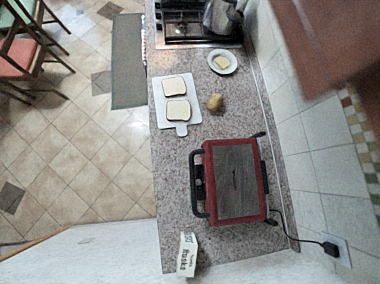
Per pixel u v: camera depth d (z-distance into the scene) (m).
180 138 0.695
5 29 1.271
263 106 0.752
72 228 1.294
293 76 0.549
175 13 0.826
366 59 0.111
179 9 0.858
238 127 0.727
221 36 0.796
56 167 1.460
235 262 0.597
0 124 1.503
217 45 0.817
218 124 0.723
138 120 1.628
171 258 0.587
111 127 1.591
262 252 0.615
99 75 1.711
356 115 0.357
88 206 1.409
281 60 0.599
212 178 0.553
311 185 0.516
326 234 0.456
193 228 0.619
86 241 0.956
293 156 0.596
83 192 1.432
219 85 0.768
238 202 0.540
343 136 0.394
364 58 0.113
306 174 0.536
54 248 0.888
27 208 1.355
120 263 0.679
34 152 1.472
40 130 1.524
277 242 0.628
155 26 0.816
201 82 0.764
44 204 1.377
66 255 0.787
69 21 1.852
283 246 0.626
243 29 0.837
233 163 0.569
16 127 1.510
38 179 1.420
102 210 1.413
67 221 1.363
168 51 0.791
